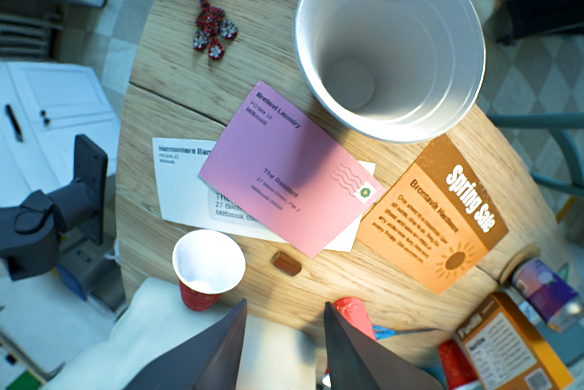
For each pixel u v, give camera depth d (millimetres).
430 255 218
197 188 203
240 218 214
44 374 476
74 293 996
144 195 218
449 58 64
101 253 1172
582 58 413
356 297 259
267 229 216
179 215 220
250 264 247
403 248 216
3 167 311
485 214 188
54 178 499
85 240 1215
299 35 58
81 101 672
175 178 201
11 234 97
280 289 262
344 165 179
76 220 188
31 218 120
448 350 299
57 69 541
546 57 505
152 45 142
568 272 223
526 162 782
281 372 231
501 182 170
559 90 555
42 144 466
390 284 245
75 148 185
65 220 169
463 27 50
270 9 128
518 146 755
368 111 134
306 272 244
